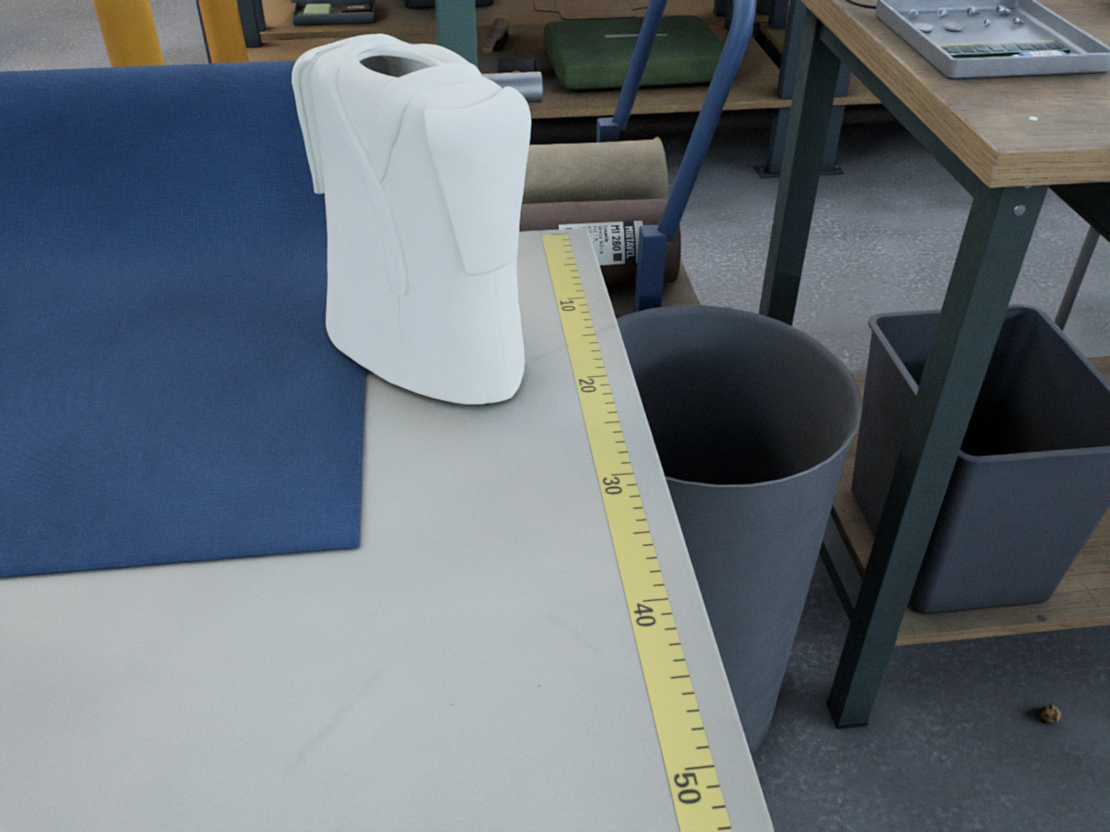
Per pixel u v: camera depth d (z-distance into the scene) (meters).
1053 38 1.074
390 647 0.515
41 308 0.751
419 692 0.494
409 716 0.483
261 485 0.604
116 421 0.650
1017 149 0.865
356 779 0.457
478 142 0.556
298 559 0.561
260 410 0.660
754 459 1.381
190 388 0.677
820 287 2.399
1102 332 2.258
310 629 0.523
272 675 0.501
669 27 2.896
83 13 3.931
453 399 0.663
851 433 1.087
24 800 0.448
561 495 0.602
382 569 0.556
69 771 0.460
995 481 1.195
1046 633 1.600
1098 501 1.245
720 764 0.464
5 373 0.689
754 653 1.230
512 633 0.522
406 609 0.534
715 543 1.080
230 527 0.577
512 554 0.565
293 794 0.451
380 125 0.582
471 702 0.489
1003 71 0.988
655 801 0.450
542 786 0.455
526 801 0.449
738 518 1.056
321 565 0.558
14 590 0.543
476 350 0.643
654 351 1.308
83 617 0.529
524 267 0.806
